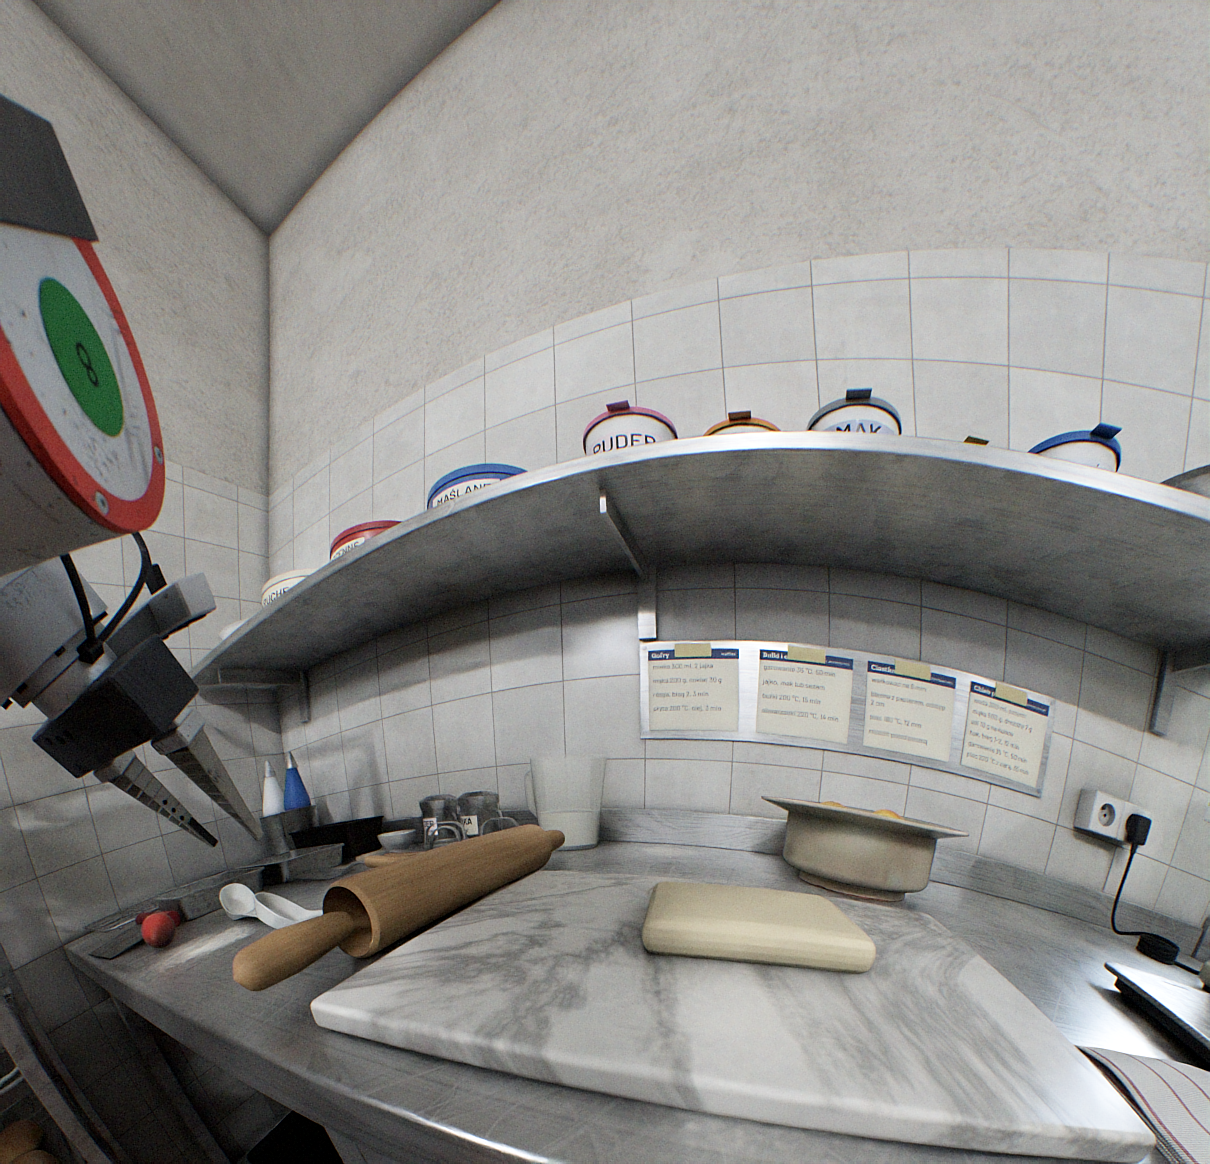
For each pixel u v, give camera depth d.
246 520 0.475
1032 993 0.210
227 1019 0.206
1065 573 0.177
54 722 0.100
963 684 0.382
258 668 0.629
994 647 0.330
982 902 0.451
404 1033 0.170
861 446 0.149
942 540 0.230
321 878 0.565
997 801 0.446
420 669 0.674
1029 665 0.315
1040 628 0.276
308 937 0.218
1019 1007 0.164
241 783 0.803
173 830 0.672
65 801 0.423
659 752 0.632
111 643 0.101
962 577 0.280
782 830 0.612
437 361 0.265
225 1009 0.217
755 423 0.200
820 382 0.189
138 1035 0.636
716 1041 0.151
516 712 0.671
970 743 0.422
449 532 0.340
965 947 0.241
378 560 0.372
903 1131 0.115
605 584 0.501
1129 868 0.334
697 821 0.657
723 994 0.182
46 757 0.360
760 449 0.185
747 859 0.580
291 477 0.447
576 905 0.306
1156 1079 0.104
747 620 0.468
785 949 0.198
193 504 0.354
